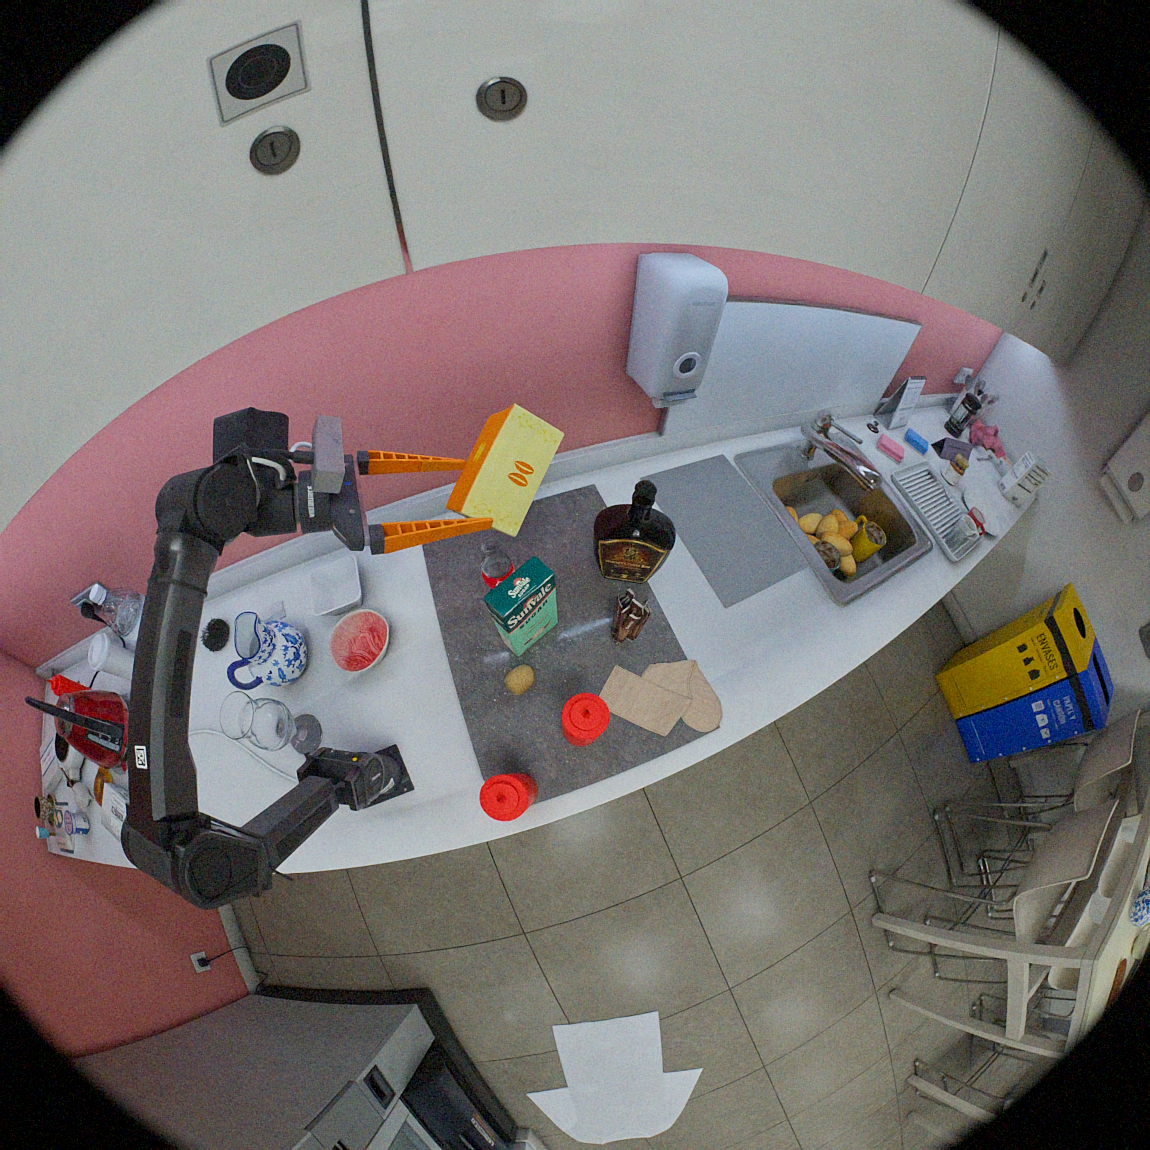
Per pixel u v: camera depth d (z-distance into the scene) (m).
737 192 0.148
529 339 0.527
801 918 0.930
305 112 0.059
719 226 0.169
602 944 0.958
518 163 0.118
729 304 0.542
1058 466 0.729
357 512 0.325
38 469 0.093
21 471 0.081
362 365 0.460
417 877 1.078
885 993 0.604
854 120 0.087
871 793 1.158
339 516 0.315
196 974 0.452
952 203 0.128
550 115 0.097
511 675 0.563
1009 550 1.104
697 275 0.401
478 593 0.681
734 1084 0.493
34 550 0.297
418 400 0.549
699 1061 0.608
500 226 0.146
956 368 0.920
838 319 0.615
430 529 0.355
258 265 0.111
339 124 0.072
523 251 0.401
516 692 0.562
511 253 0.399
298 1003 0.594
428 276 0.389
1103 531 0.545
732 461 0.850
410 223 0.129
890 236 0.174
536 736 0.560
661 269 0.415
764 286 0.534
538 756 0.544
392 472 0.410
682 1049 0.659
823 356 0.710
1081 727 0.516
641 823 1.196
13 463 0.073
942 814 1.033
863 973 0.710
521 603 0.485
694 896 1.038
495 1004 0.811
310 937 0.879
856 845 1.054
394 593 0.684
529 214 0.144
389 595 0.682
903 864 0.958
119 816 0.351
